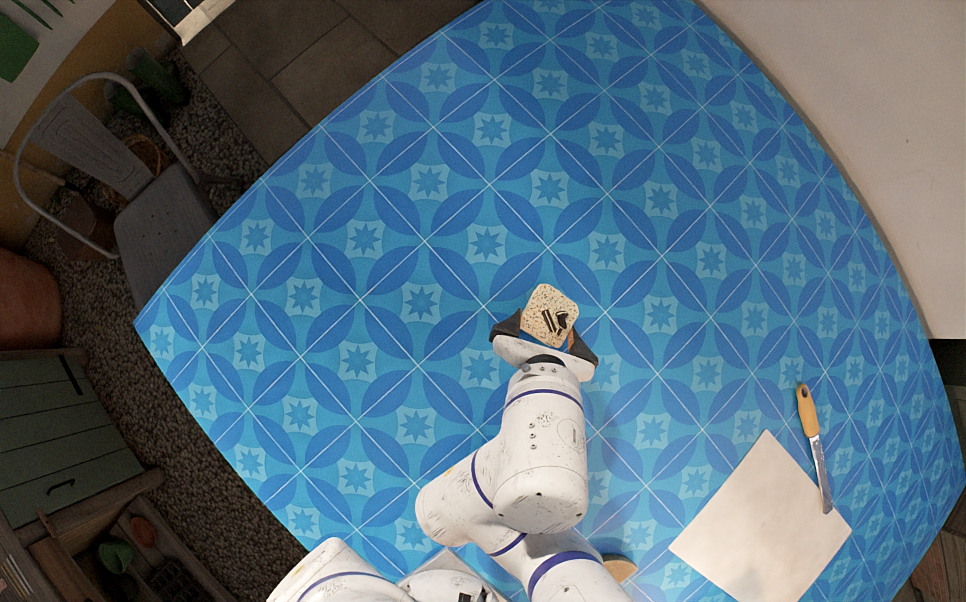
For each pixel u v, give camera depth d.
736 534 0.754
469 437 0.755
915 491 0.767
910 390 0.777
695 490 0.758
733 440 0.764
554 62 0.786
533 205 0.773
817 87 0.723
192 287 0.755
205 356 0.751
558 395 0.535
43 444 0.933
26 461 0.819
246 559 1.442
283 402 0.751
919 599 1.476
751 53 0.818
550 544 0.529
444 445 0.754
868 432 0.770
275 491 0.744
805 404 0.746
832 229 0.786
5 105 0.907
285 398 0.751
